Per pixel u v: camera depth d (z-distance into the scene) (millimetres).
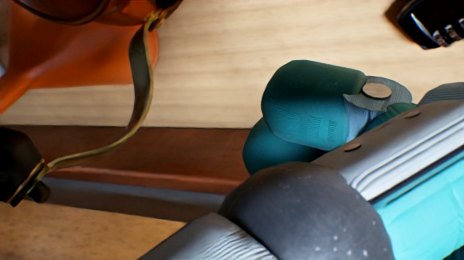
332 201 67
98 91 491
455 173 73
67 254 419
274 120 129
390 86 127
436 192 72
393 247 69
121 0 250
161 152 455
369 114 119
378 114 119
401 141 75
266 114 130
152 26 254
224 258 62
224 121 442
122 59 408
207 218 69
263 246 65
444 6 279
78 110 528
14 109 582
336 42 342
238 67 394
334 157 77
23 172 199
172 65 424
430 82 331
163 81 442
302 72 127
